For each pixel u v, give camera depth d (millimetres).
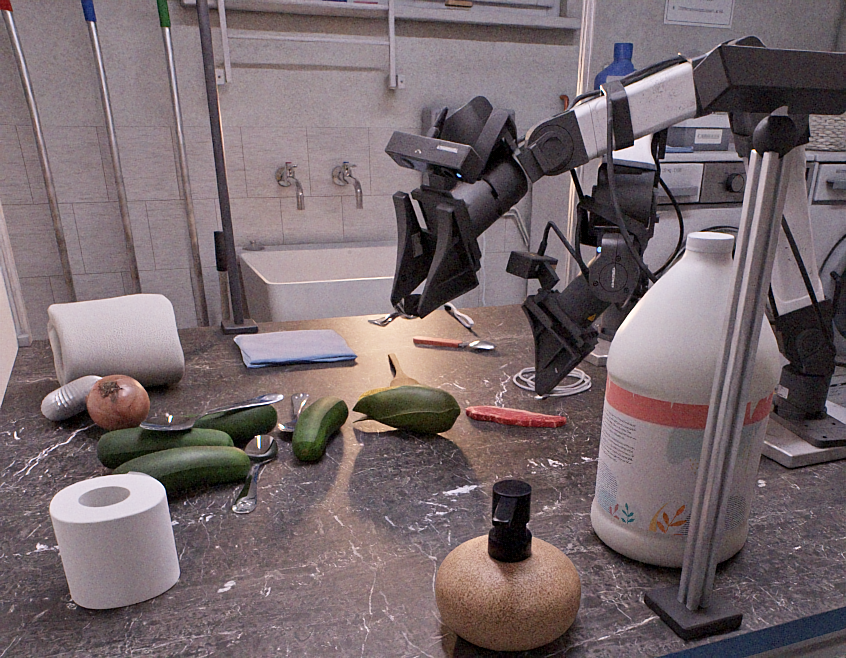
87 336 1078
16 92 2125
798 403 1040
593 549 786
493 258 2889
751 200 535
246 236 2513
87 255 2353
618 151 980
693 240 675
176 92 2184
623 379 702
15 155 2179
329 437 1034
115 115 2234
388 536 800
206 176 2395
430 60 2517
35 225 2266
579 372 1299
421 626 663
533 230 2815
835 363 1037
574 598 626
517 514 607
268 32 2302
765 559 776
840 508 879
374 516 838
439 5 2500
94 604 673
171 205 2389
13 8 2060
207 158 2376
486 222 919
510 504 590
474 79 2597
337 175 2533
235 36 2191
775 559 777
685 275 677
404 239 914
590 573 745
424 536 802
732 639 663
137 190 2335
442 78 2555
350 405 1145
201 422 969
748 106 495
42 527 802
